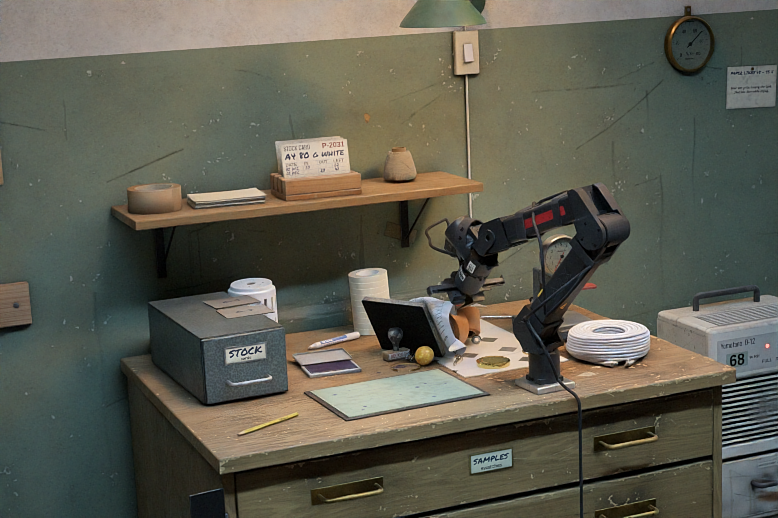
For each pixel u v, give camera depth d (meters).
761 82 3.774
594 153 3.624
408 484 2.731
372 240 3.435
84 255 3.181
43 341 3.178
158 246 3.235
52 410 3.212
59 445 3.231
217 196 3.144
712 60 3.709
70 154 3.132
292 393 2.908
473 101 3.473
